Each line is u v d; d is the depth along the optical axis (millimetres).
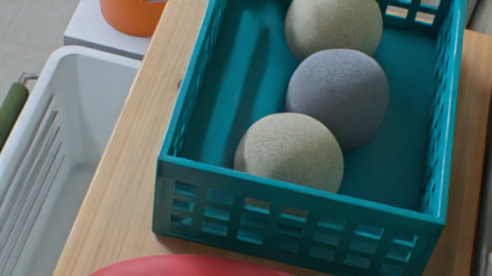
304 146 596
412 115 701
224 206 591
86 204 634
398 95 711
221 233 615
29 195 1888
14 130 1814
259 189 570
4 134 1885
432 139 658
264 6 751
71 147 2127
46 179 1968
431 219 562
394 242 585
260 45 726
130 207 636
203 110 684
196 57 618
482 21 897
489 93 728
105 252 615
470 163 687
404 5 735
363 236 587
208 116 681
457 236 649
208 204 593
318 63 643
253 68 712
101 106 2034
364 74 635
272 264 622
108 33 1982
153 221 617
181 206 635
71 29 1978
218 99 691
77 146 2135
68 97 2020
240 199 583
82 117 2071
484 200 671
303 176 593
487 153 704
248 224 602
